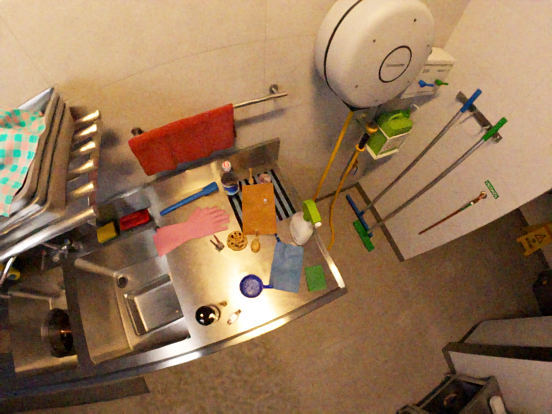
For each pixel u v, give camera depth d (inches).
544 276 60.56
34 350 28.15
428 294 64.77
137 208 36.35
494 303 61.52
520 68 19.13
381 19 15.22
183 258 34.16
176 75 20.97
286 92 27.11
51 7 9.10
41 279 32.28
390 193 64.94
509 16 16.60
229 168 31.78
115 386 48.82
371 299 64.60
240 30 19.30
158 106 23.30
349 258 70.45
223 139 29.55
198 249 34.92
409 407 47.34
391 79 22.98
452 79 32.28
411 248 62.67
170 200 38.49
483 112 29.02
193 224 36.21
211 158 36.09
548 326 29.18
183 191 38.46
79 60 14.13
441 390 45.02
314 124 39.31
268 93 28.86
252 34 20.20
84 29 12.17
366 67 20.19
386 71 21.42
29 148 9.31
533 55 16.33
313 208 26.80
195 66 21.05
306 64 26.53
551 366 20.15
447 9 22.12
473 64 26.66
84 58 14.27
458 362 48.53
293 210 38.36
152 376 51.97
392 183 56.72
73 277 31.18
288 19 19.83
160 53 17.96
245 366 55.52
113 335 34.56
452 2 20.89
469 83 29.24
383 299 64.52
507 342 37.37
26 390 20.08
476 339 49.75
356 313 62.75
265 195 39.33
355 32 16.75
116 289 42.74
